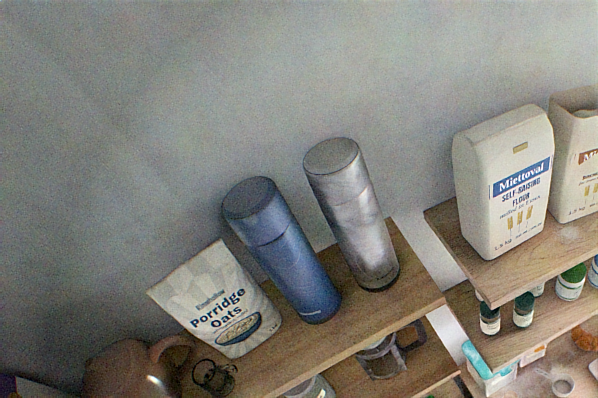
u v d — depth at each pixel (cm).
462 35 49.5
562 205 67.7
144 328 58.0
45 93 31.2
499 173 52.7
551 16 53.0
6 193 34.9
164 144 40.0
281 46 39.1
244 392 57.8
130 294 51.9
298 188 56.4
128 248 46.7
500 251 68.0
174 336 51.4
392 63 48.2
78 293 46.7
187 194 46.5
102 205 40.7
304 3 36.8
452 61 52.3
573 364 140.3
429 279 64.8
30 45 28.9
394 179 65.2
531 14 51.3
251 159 48.4
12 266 39.8
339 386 89.4
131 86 34.0
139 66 33.2
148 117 36.9
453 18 46.8
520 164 53.6
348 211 47.6
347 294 64.3
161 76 34.8
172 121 38.7
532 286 68.4
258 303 55.0
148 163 40.5
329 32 40.7
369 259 56.5
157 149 40.0
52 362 51.7
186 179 44.9
